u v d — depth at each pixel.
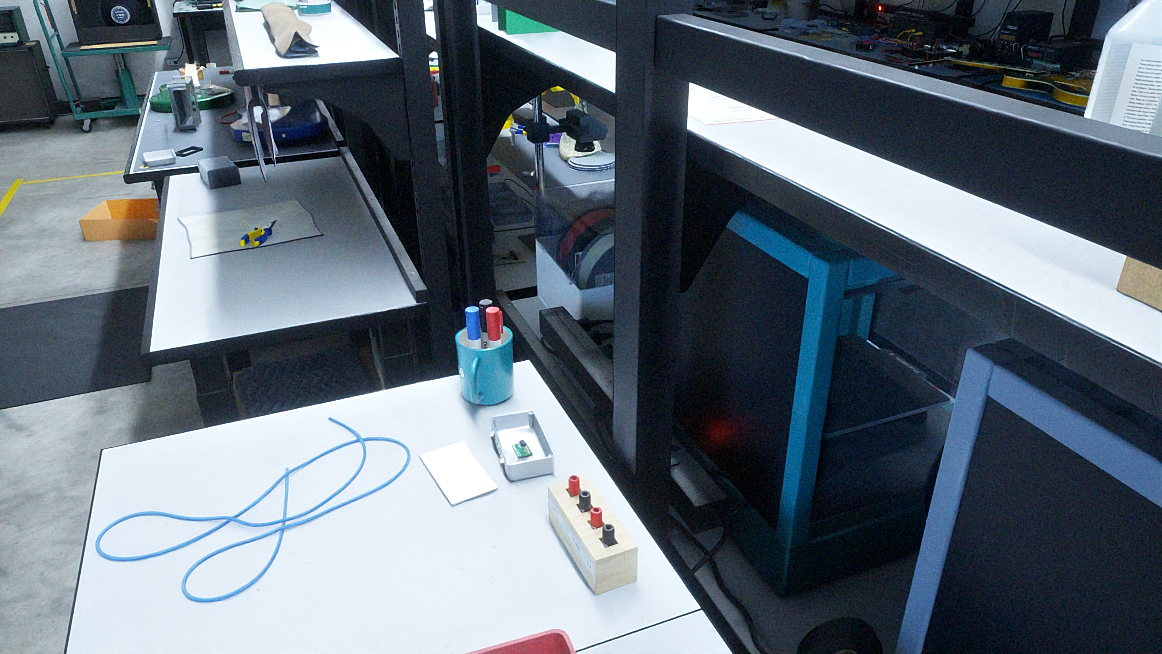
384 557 0.927
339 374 2.746
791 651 0.979
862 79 0.538
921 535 1.085
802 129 0.850
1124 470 0.559
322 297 1.836
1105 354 0.459
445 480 1.038
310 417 1.174
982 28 4.654
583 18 0.942
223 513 0.995
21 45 5.960
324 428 1.149
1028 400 0.622
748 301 0.980
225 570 0.912
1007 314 0.517
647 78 0.806
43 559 2.216
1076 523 0.608
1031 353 0.664
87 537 0.961
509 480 1.044
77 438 2.704
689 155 0.858
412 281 1.830
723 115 0.900
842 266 0.828
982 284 0.531
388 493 1.025
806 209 0.689
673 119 0.837
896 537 1.067
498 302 1.737
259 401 2.582
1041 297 0.503
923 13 4.752
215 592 0.884
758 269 0.946
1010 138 0.441
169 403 2.883
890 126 0.522
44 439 2.701
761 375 0.983
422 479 1.048
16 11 5.884
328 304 1.805
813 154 0.772
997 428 0.661
